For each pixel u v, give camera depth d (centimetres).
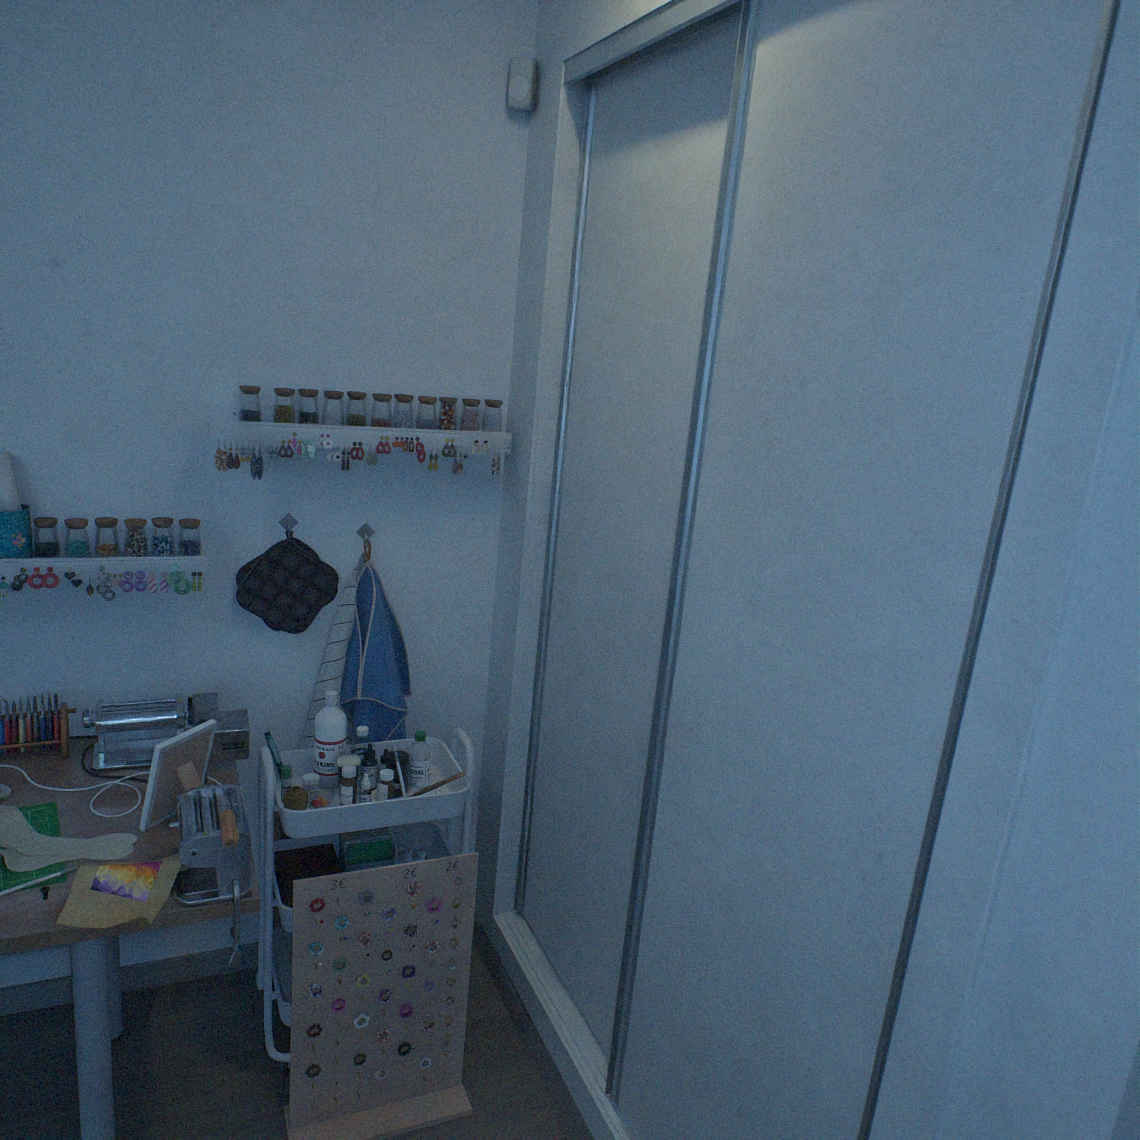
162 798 180.5
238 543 218.9
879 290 118.0
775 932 141.3
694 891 162.7
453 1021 210.5
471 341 228.1
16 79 178.0
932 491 110.7
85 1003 169.4
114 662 215.0
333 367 216.6
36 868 164.7
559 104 200.0
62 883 162.1
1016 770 96.8
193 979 244.2
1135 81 83.5
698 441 157.1
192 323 202.0
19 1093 205.1
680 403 170.4
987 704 100.0
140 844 175.7
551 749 230.7
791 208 133.8
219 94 192.2
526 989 230.8
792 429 134.8
